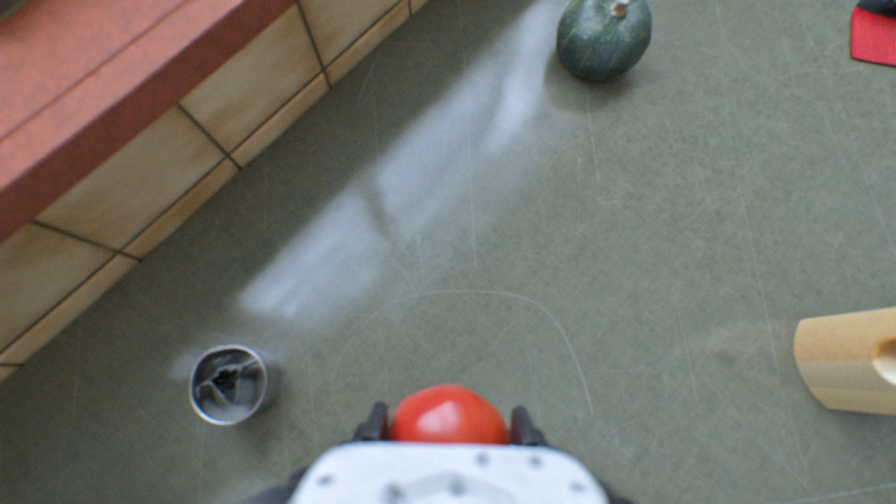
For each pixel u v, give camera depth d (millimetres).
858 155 344
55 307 280
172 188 286
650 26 317
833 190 337
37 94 198
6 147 192
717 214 329
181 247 309
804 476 288
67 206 237
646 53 360
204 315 298
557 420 290
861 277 321
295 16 270
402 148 333
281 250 311
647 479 284
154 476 274
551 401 293
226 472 276
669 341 305
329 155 329
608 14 310
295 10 267
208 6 213
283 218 316
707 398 297
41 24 207
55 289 268
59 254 254
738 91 355
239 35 225
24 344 279
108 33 207
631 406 294
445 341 300
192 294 301
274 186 322
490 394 293
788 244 325
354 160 329
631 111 347
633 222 325
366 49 348
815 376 291
